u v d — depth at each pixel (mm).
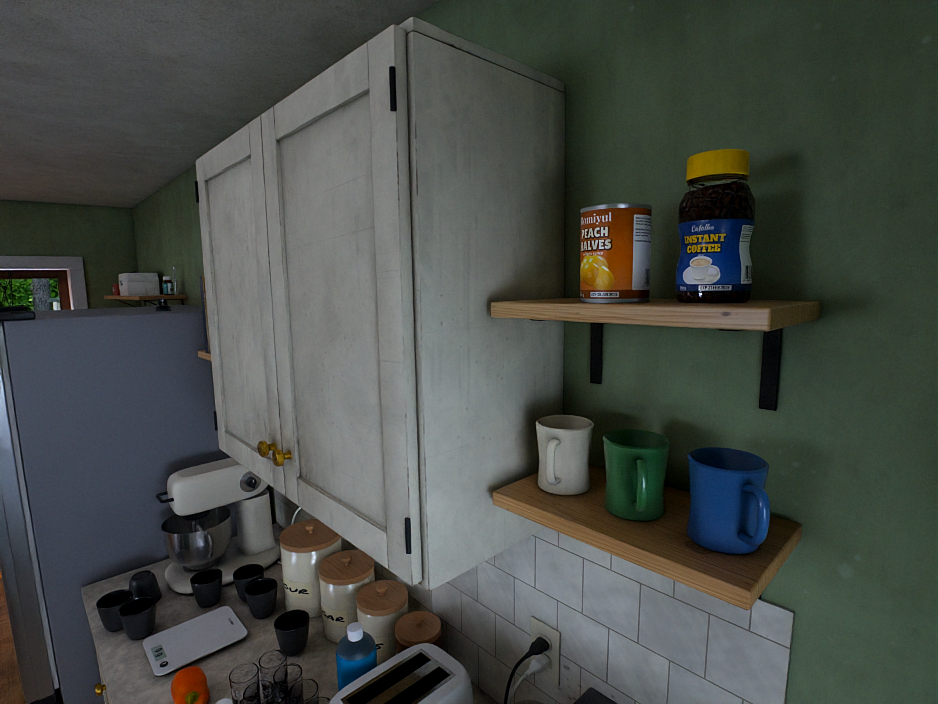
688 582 529
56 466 1471
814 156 570
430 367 658
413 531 678
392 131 611
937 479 518
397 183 614
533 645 932
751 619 668
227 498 1561
